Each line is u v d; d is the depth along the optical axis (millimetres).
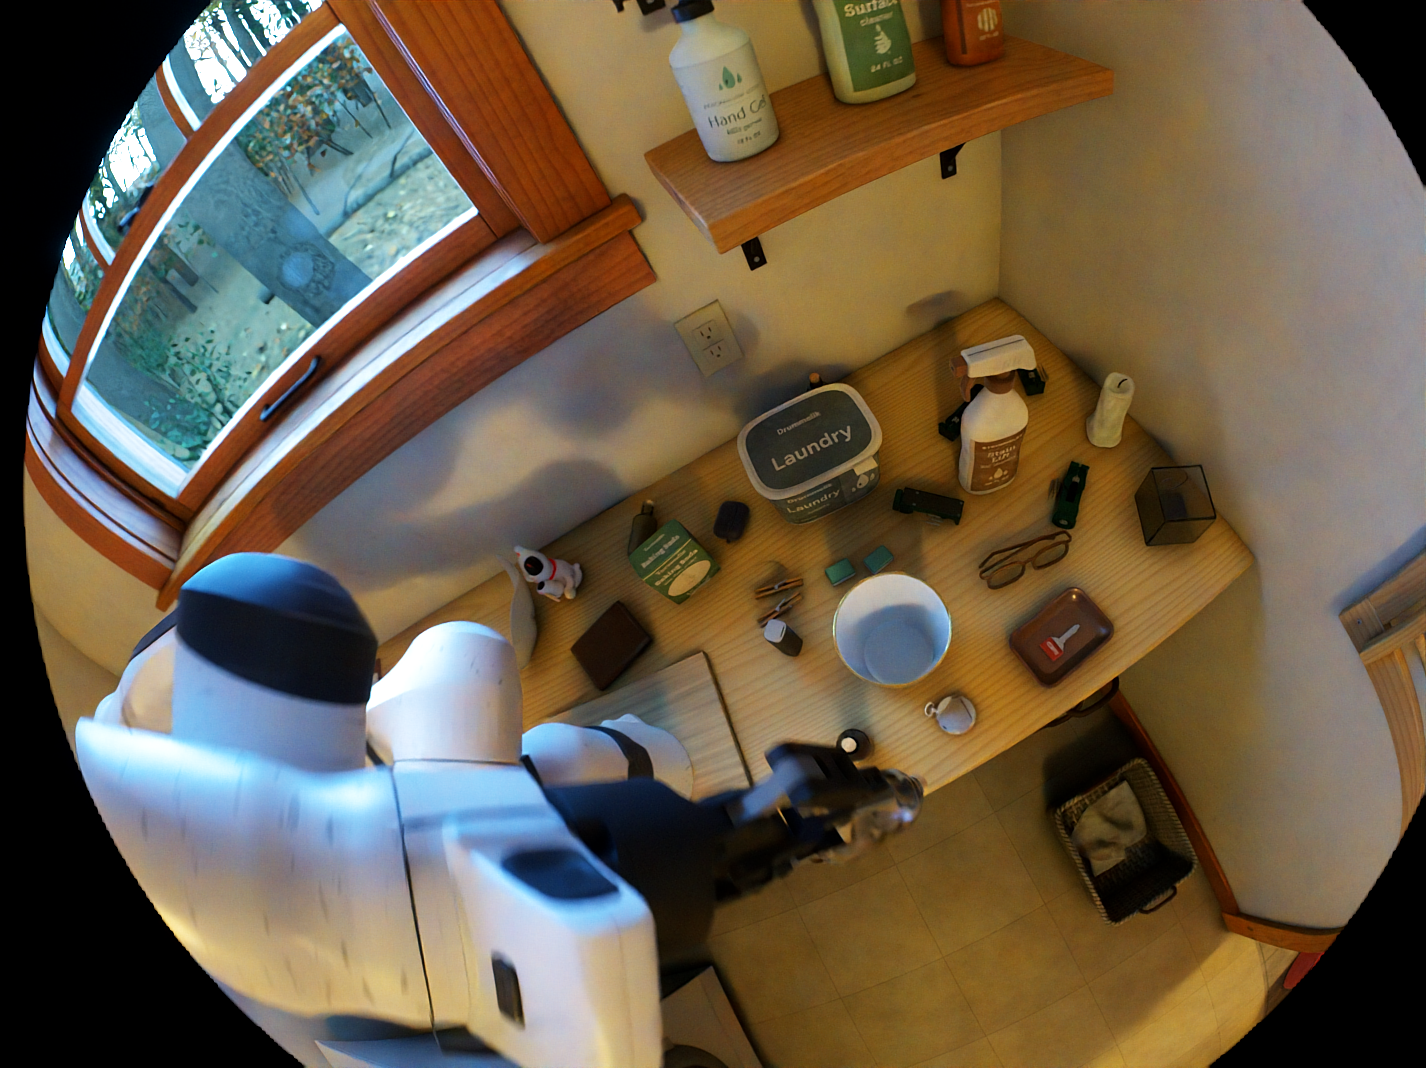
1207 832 883
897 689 630
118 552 446
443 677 365
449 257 555
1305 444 401
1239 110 279
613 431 789
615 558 857
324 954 69
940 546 704
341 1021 578
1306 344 350
